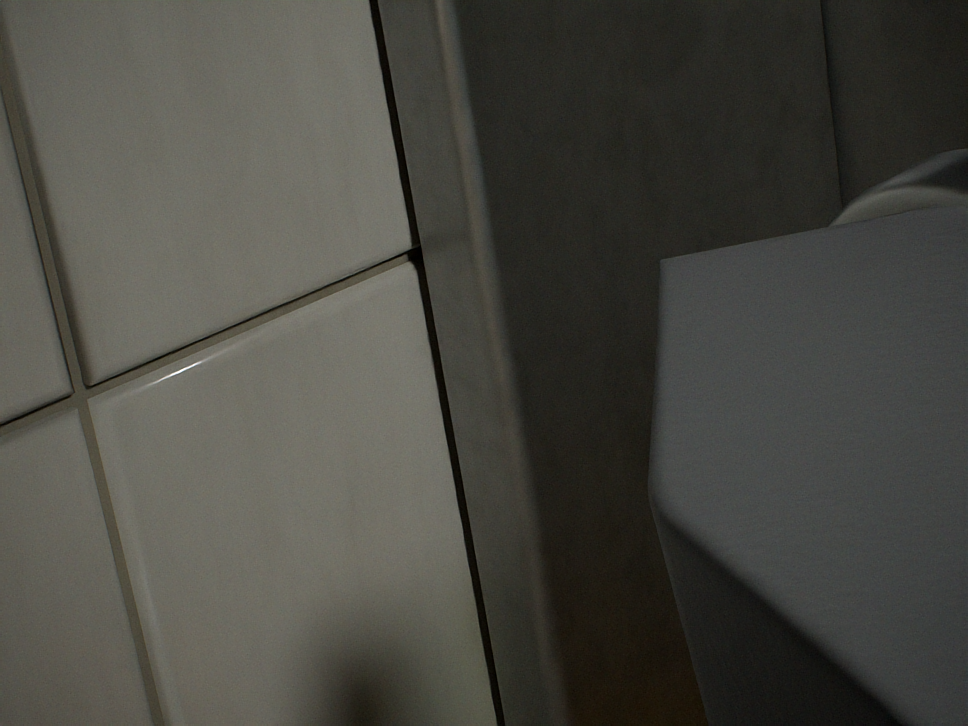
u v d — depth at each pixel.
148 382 0.412
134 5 0.395
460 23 0.410
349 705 0.455
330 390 0.437
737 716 0.073
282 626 0.441
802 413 0.077
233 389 0.423
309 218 0.426
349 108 0.426
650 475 0.075
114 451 0.410
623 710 0.470
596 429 0.450
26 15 0.383
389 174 0.435
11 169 0.387
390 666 0.460
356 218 0.432
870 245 0.091
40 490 0.403
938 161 0.244
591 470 0.451
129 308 0.406
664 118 0.445
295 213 0.424
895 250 0.090
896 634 0.062
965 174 0.238
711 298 0.089
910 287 0.086
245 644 0.436
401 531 0.454
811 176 0.473
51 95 0.389
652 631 0.471
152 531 0.419
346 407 0.440
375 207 0.435
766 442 0.075
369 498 0.448
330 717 0.453
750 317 0.086
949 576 0.064
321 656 0.448
